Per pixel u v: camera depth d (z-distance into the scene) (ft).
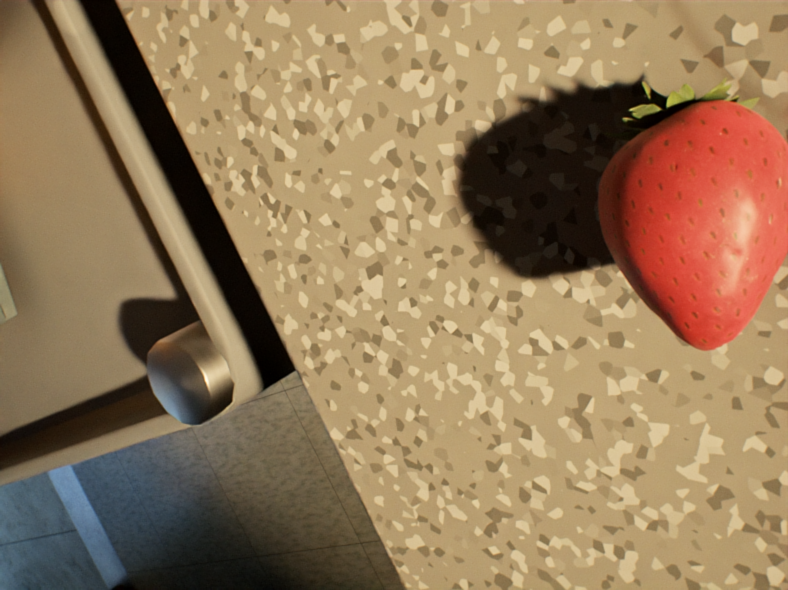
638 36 0.388
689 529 0.458
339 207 0.519
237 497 5.827
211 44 0.533
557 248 0.446
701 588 0.466
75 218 0.958
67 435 1.106
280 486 5.526
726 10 0.363
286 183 0.536
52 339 1.069
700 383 0.427
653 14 0.381
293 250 0.552
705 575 0.461
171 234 0.761
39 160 0.960
